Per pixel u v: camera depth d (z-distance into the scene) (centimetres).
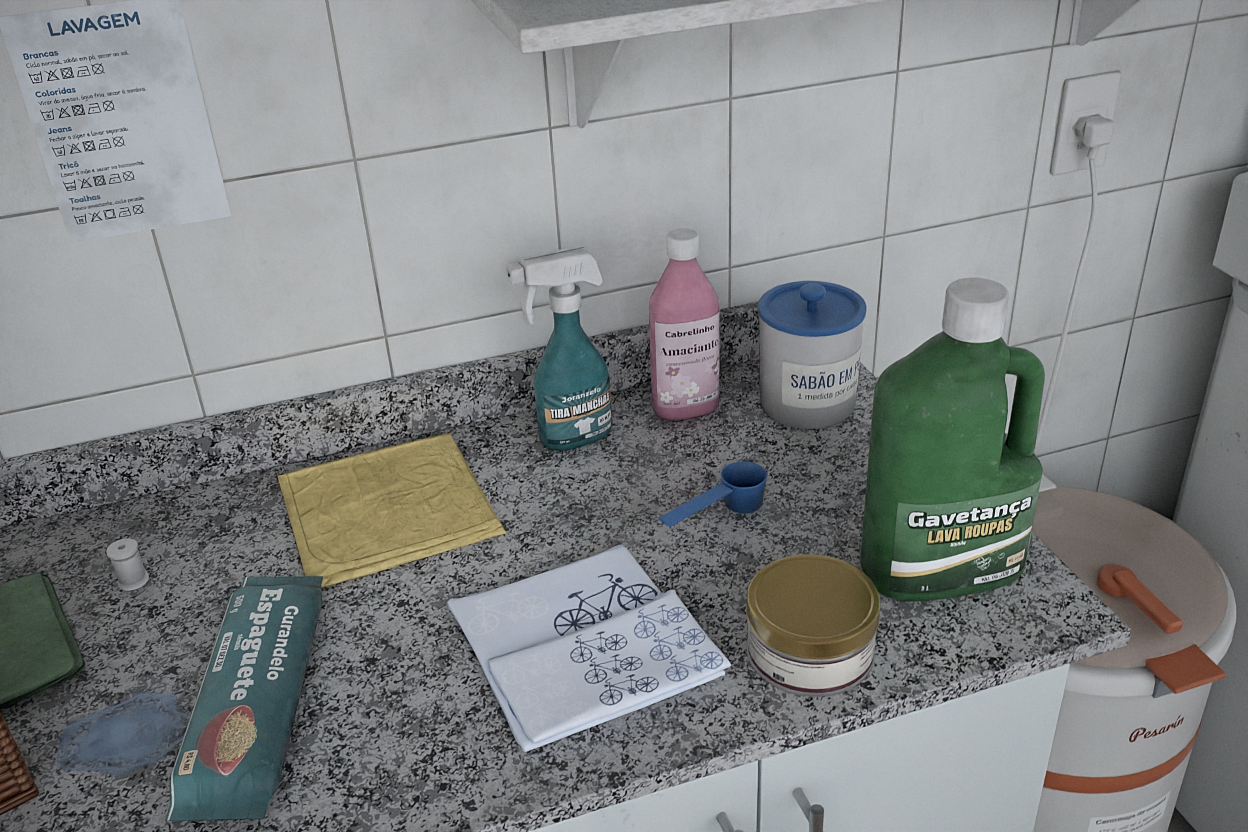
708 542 117.5
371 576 115.6
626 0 103.4
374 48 114.0
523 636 106.5
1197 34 144.5
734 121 130.3
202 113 111.8
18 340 117.2
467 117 120.4
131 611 113.0
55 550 121.1
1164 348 170.7
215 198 116.2
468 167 123.1
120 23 105.7
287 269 122.4
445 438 133.0
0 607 111.7
